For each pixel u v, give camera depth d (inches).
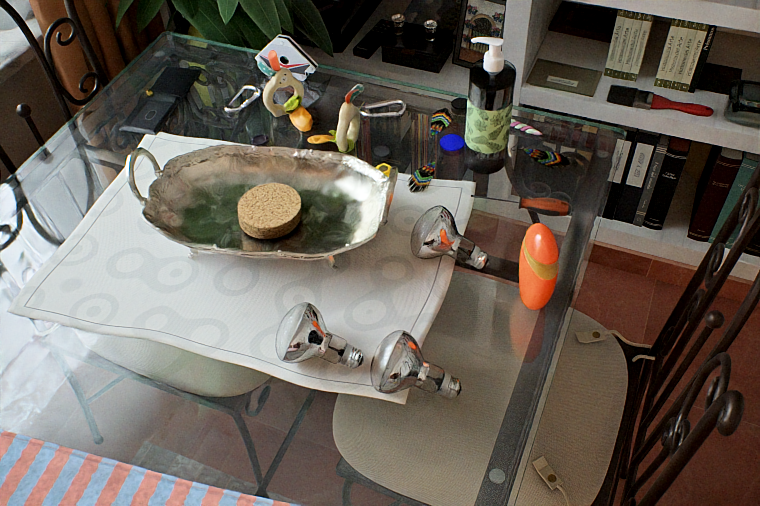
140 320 39.46
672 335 44.86
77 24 51.05
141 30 60.42
